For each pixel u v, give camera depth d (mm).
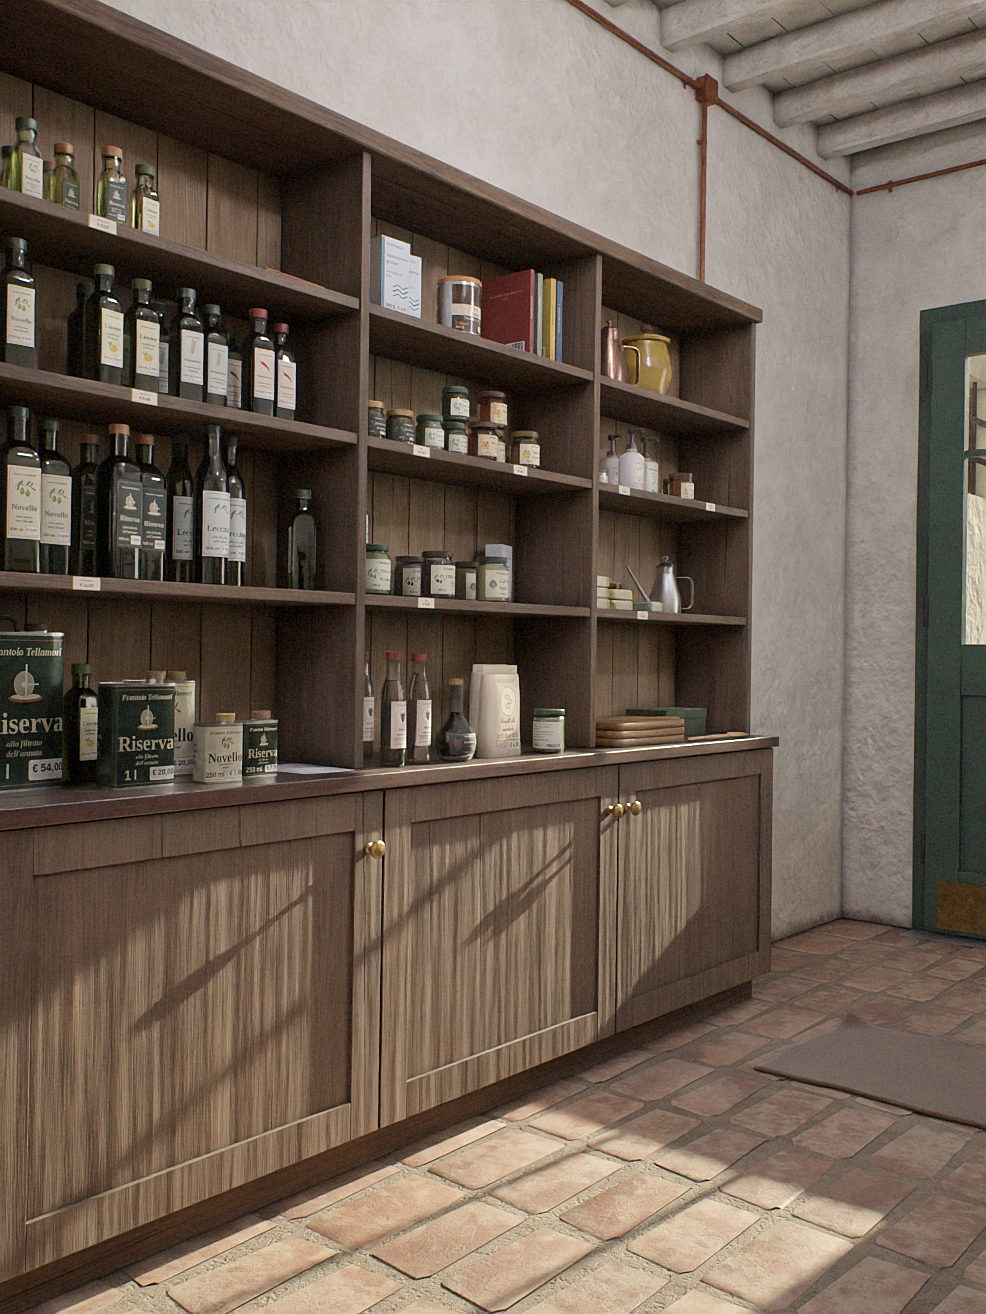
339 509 2379
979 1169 2368
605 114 3407
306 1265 1961
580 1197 2222
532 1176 2303
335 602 2308
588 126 3346
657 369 3243
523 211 2688
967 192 4346
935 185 4420
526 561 3063
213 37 2399
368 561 2417
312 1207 2161
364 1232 2072
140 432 2258
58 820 1775
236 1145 2044
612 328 3121
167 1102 1948
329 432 2293
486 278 2998
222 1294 1870
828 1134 2526
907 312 4481
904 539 4477
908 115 4185
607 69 3412
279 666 2491
